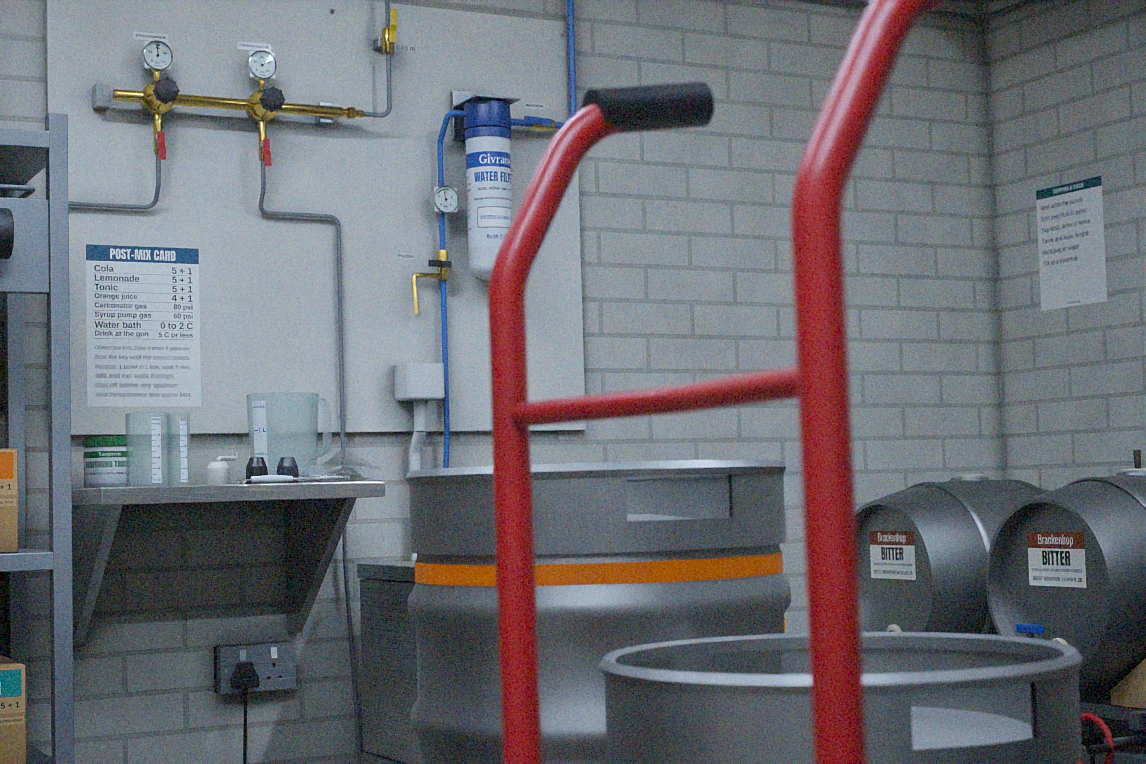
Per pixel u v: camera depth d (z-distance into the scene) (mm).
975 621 3631
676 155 3894
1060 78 4091
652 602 1684
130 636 3279
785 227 4015
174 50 3374
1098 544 3185
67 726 2807
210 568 3356
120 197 3307
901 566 3727
